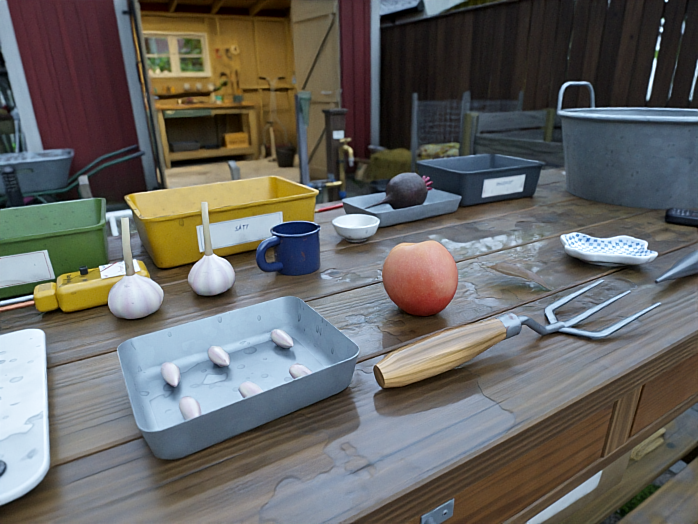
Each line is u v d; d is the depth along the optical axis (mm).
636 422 514
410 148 5322
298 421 315
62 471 275
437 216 809
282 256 556
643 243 588
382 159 4903
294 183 739
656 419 553
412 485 262
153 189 4534
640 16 2881
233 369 374
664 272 548
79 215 660
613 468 860
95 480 268
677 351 404
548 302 479
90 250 534
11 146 6229
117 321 458
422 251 422
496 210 840
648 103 2948
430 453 285
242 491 260
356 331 432
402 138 5412
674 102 2812
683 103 2769
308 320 409
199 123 7082
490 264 587
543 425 317
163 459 284
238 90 7047
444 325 439
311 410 326
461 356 352
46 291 466
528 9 3585
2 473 250
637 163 802
